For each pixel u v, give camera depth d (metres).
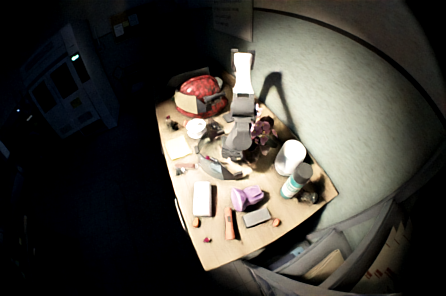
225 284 0.966
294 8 0.346
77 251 1.015
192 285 0.965
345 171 0.433
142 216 1.402
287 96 0.635
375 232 0.163
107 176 1.717
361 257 0.142
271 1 0.412
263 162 0.708
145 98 2.495
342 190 0.460
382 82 0.201
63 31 0.784
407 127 0.155
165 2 1.627
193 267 1.084
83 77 1.422
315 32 0.337
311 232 0.685
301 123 0.612
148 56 2.271
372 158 0.303
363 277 0.103
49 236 1.008
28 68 0.681
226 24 0.803
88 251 1.056
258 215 0.534
